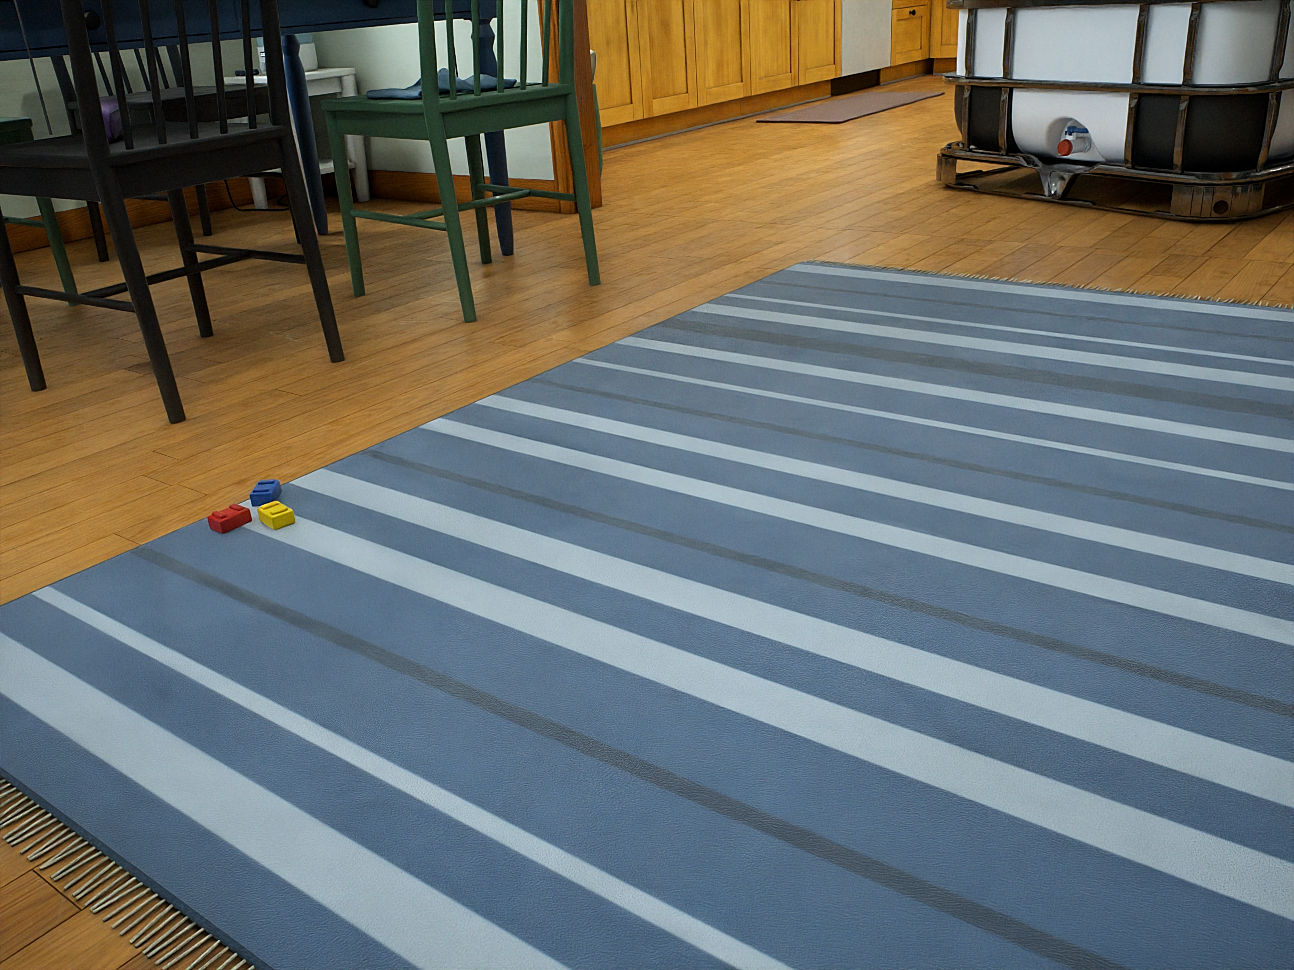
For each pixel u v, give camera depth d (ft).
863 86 21.753
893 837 3.007
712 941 2.724
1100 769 3.201
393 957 2.744
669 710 3.598
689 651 3.907
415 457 5.733
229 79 12.733
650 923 2.789
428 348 7.575
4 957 2.855
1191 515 4.585
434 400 6.587
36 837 3.270
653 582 4.373
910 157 13.666
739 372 6.621
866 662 3.772
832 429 5.703
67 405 6.964
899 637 3.899
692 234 10.390
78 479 5.820
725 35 17.523
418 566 4.629
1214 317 6.979
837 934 2.718
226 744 3.590
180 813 3.294
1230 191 9.208
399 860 3.053
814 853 2.972
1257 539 4.365
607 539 4.739
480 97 7.823
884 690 3.620
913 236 9.700
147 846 3.172
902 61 22.238
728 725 3.505
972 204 10.795
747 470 5.302
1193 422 5.473
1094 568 4.244
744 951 2.689
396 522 5.034
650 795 3.228
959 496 4.892
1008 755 3.284
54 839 3.243
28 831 3.296
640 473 5.354
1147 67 9.471
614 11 15.420
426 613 4.270
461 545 4.779
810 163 13.758
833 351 6.866
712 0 17.089
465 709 3.678
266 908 2.923
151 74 6.128
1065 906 2.750
